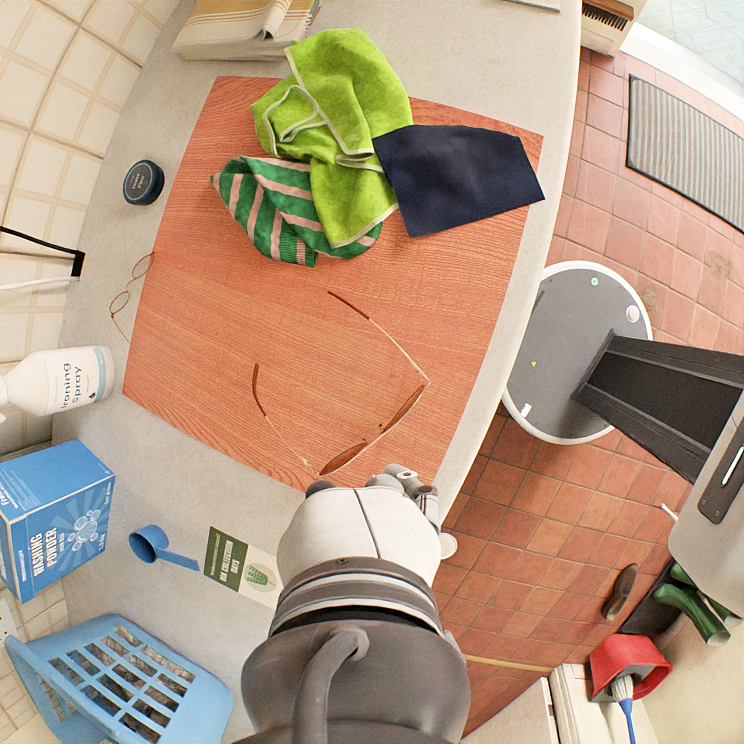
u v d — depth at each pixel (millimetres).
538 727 828
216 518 431
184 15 429
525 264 331
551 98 310
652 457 1014
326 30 346
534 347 932
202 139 417
